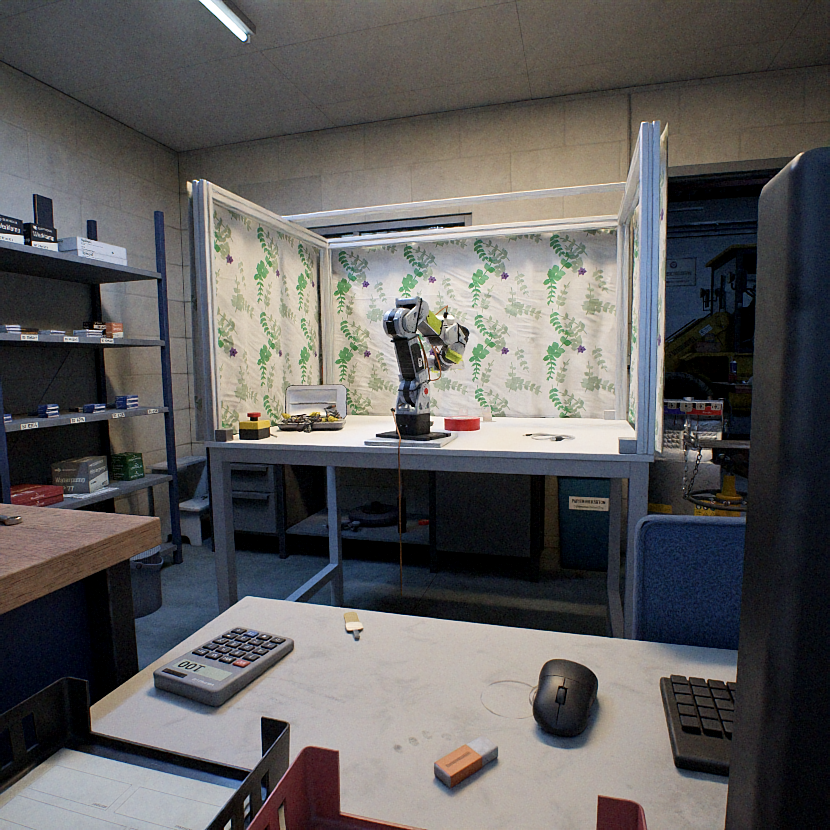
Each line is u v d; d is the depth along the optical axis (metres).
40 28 2.291
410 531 3.103
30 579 0.573
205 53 2.544
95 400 3.120
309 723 0.559
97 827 0.416
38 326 2.766
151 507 3.556
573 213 3.071
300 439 1.647
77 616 0.701
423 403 1.539
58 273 2.674
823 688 0.180
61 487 2.421
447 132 3.219
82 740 0.524
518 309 2.189
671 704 0.555
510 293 2.195
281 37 2.436
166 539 3.474
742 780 0.209
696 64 2.688
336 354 2.424
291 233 2.058
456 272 2.242
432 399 2.322
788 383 0.178
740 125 2.798
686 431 2.463
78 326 3.000
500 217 3.184
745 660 0.212
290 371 2.163
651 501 3.809
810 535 0.177
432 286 2.272
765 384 0.196
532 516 2.739
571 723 0.525
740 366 6.644
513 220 3.165
